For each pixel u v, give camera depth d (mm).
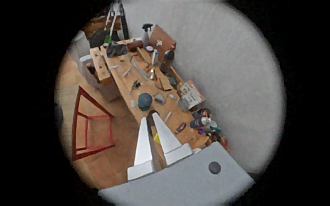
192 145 533
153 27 688
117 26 1082
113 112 1198
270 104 314
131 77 564
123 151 1062
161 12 534
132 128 1214
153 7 557
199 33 436
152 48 716
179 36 550
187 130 560
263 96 331
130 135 1170
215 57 443
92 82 791
